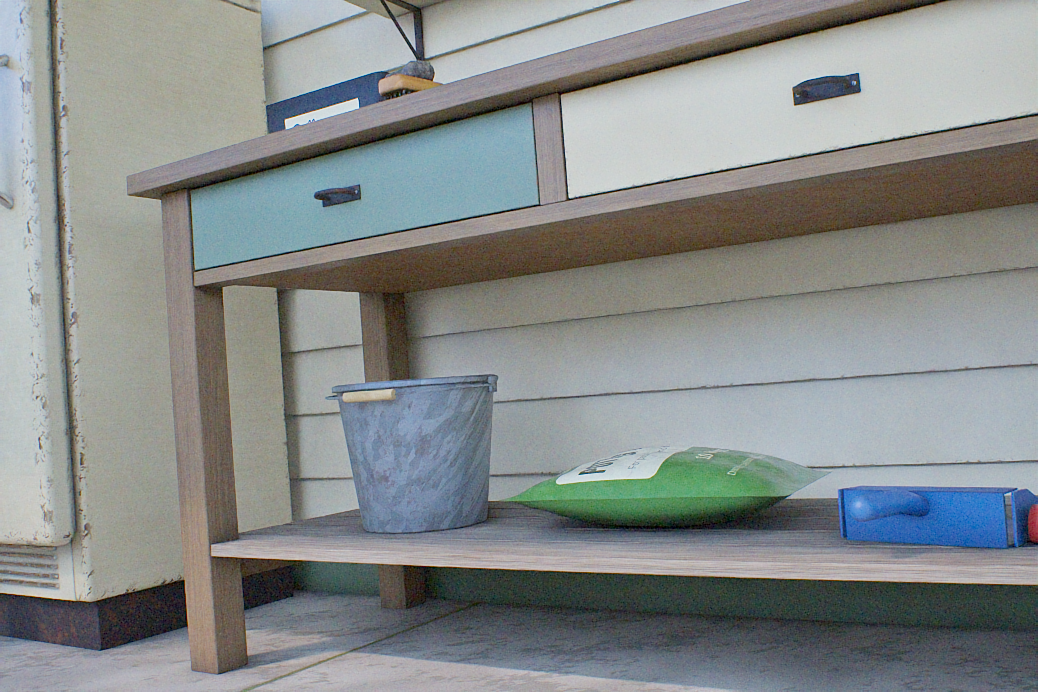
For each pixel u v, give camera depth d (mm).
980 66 1037
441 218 1416
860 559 1130
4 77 1880
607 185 1276
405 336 2166
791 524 1429
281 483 2297
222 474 1715
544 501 1484
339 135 1459
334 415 2340
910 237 1646
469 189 1390
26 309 1839
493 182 1369
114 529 1919
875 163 1096
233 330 2216
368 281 1902
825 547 1225
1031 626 1551
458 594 2148
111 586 1902
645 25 1903
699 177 1208
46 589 1940
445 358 2161
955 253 1605
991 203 1488
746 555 1216
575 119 1300
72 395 1880
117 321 1966
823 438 1723
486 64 2100
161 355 2048
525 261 1782
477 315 2108
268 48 2453
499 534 1559
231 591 1708
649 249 1743
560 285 2005
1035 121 1009
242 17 2312
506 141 1357
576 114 1299
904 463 1647
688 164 1216
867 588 1689
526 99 1340
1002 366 1578
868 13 1095
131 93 2035
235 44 2288
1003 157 1141
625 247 1694
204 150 2187
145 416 2002
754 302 1798
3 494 1887
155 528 1999
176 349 1714
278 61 2429
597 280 1960
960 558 1086
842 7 1073
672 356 1875
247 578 2213
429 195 1427
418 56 2165
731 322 1818
